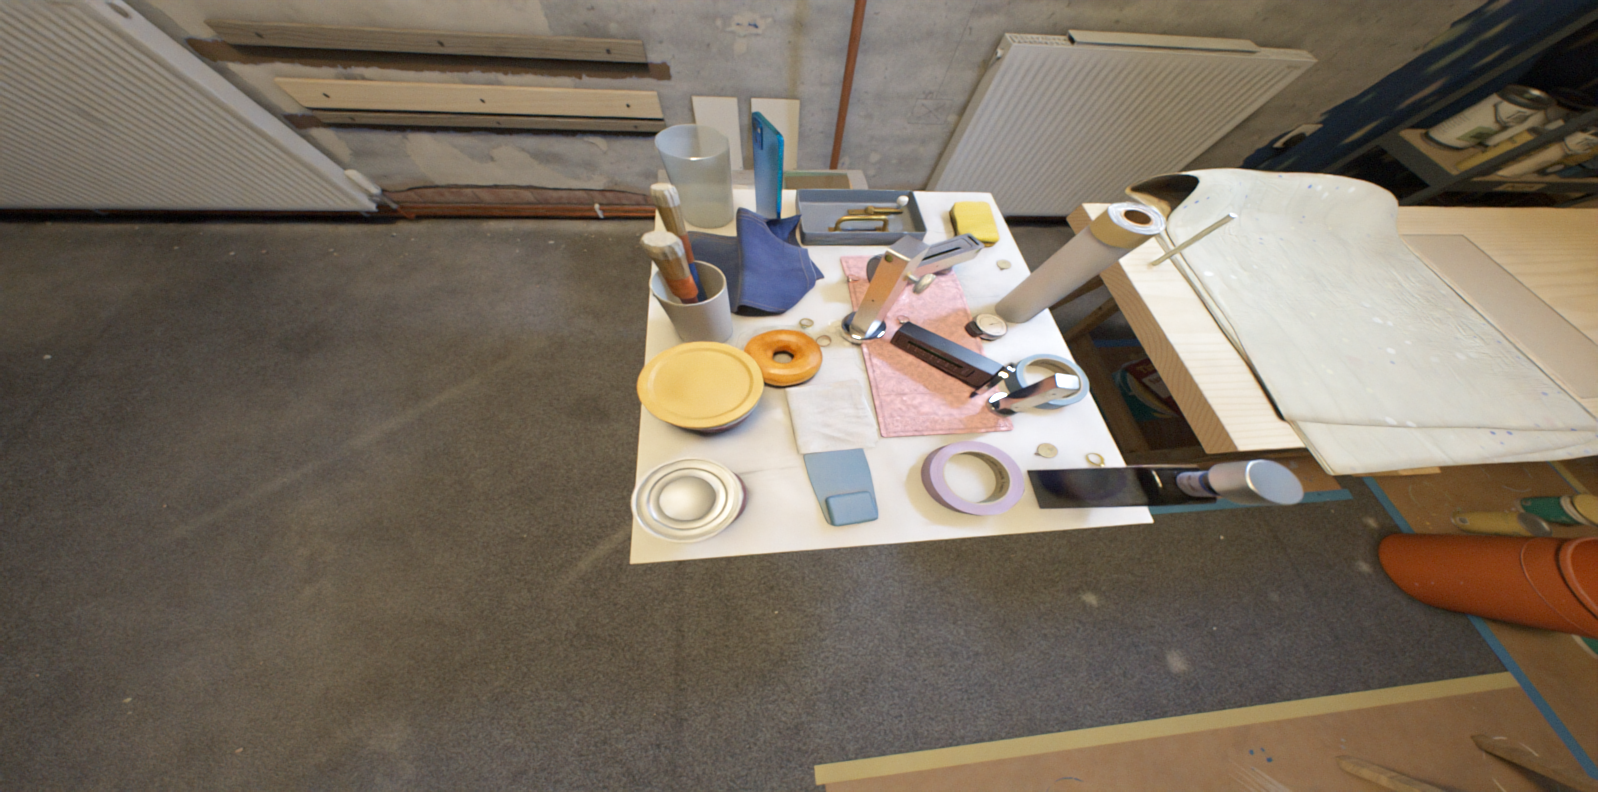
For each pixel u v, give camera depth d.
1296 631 1.024
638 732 0.838
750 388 0.332
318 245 1.362
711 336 0.417
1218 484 0.245
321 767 0.779
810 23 0.926
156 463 1.009
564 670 0.877
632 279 1.394
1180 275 0.544
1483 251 0.620
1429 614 1.068
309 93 0.992
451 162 1.229
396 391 1.143
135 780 0.753
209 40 0.885
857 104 1.128
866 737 0.862
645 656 0.899
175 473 1.002
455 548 0.971
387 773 0.782
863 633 0.951
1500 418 0.461
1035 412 0.439
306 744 0.793
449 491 1.030
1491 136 1.253
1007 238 0.568
